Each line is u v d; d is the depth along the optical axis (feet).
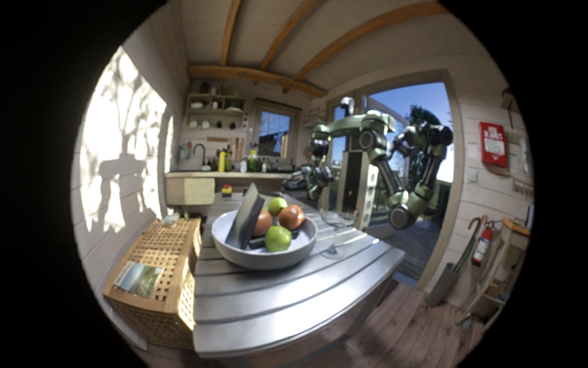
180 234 2.347
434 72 1.786
